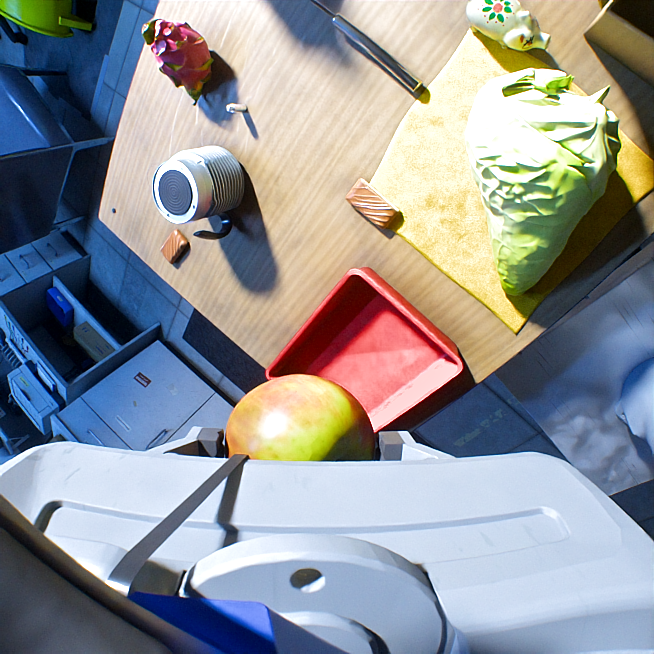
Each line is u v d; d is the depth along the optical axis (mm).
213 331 2044
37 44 1654
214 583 59
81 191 2026
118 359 2005
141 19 1348
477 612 57
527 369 627
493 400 1523
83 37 1509
